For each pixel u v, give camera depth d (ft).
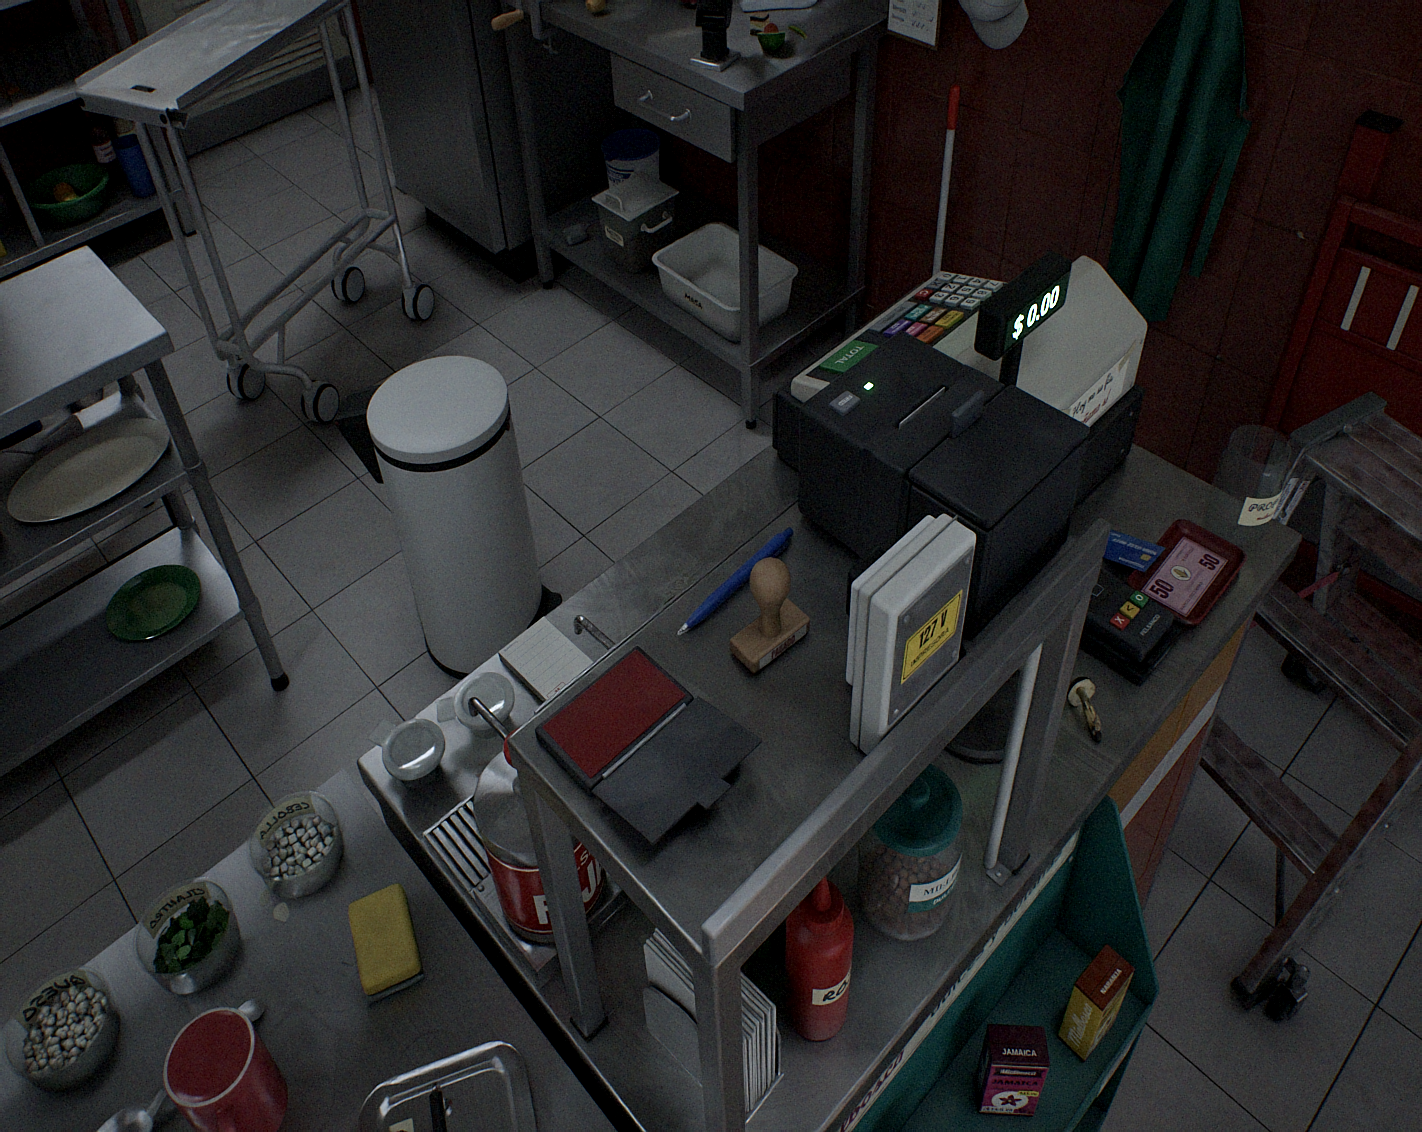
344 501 10.051
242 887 3.895
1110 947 4.286
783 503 5.081
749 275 9.416
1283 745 7.782
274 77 15.240
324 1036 3.521
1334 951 6.770
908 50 9.272
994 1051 4.043
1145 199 7.806
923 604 2.321
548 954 3.637
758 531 3.101
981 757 4.072
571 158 12.056
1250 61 7.260
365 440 7.726
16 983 7.076
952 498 2.602
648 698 2.664
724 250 10.991
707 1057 2.566
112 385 8.721
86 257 7.340
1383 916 6.903
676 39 9.094
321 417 10.692
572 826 2.554
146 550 8.532
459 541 7.722
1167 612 4.342
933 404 2.857
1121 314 4.729
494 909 3.755
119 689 7.608
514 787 3.423
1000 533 2.609
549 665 4.448
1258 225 7.688
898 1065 3.802
